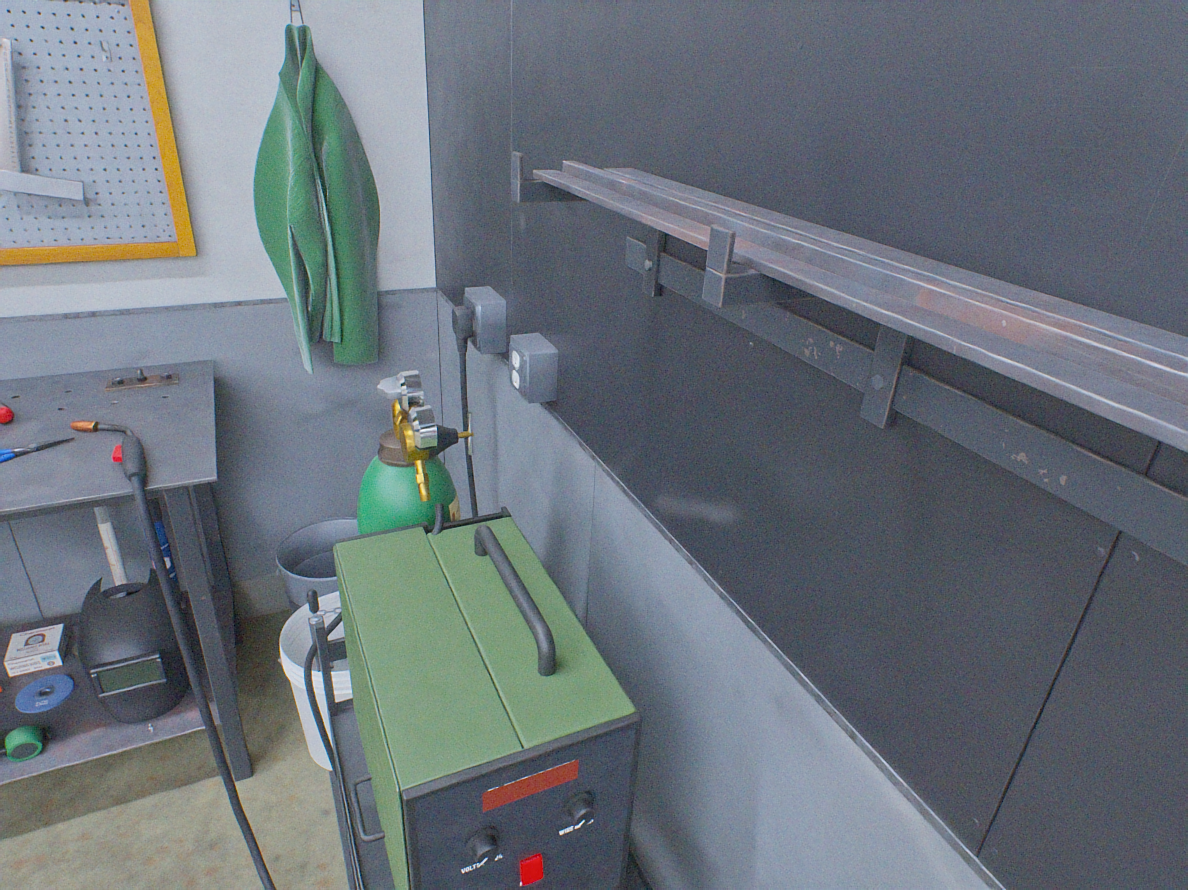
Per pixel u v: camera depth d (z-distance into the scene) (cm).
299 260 186.1
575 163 90.2
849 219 67.4
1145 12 43.9
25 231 166.5
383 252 203.7
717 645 100.2
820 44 67.4
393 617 97.5
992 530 58.7
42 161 162.5
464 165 171.7
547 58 121.3
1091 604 52.3
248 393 204.6
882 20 60.9
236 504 216.7
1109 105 46.4
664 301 99.2
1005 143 52.9
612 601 130.9
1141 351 36.4
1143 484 47.3
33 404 165.6
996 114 53.2
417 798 74.7
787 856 92.4
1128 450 48.5
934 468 62.9
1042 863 59.2
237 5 167.1
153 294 184.6
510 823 82.7
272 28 171.6
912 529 66.1
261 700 205.8
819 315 72.8
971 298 43.6
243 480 214.6
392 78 186.4
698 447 97.0
